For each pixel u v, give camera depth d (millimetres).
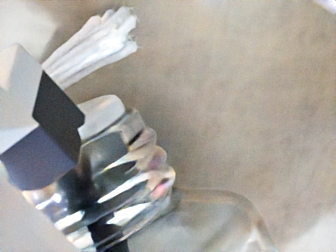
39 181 129
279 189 192
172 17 166
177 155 181
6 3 155
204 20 168
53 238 91
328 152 191
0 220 84
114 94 170
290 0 171
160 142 178
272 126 184
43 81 133
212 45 171
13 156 127
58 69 152
